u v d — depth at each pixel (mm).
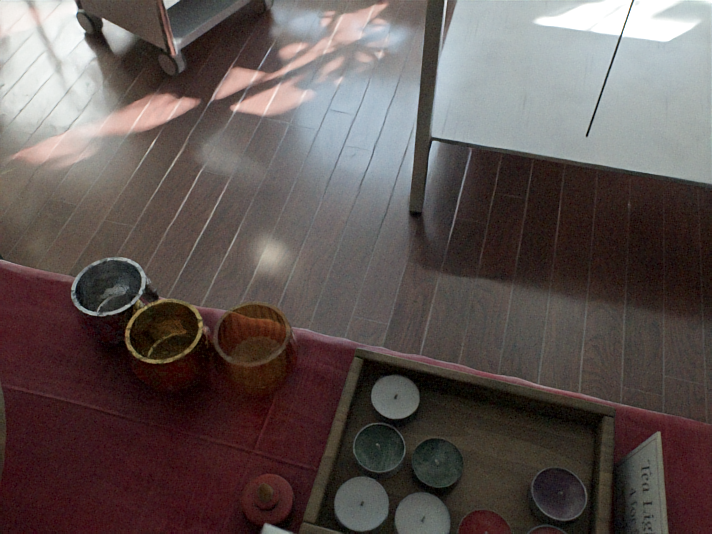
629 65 1651
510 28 1743
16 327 600
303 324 1484
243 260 1589
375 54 2054
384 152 1802
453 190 1720
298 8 2200
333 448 503
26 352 585
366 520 480
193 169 1767
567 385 1394
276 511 481
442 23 1257
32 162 1783
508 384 533
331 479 505
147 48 2075
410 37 2105
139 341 561
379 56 2048
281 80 1982
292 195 1711
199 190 1722
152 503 508
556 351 1442
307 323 1485
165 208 1686
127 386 565
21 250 1608
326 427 543
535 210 1679
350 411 530
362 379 561
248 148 1813
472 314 1498
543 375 1408
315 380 568
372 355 549
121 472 522
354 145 1819
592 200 1698
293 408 553
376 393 539
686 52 1681
